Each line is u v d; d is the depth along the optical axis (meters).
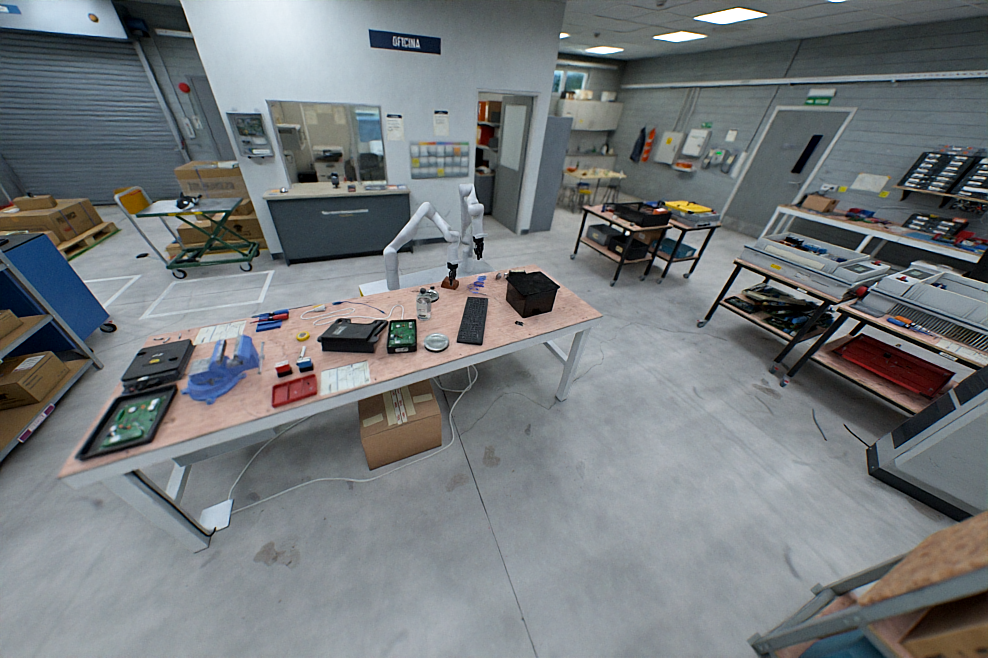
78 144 5.019
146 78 4.886
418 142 3.847
